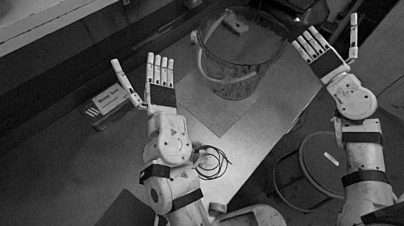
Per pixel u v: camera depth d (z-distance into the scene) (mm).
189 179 447
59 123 813
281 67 996
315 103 1985
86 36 722
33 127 762
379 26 1524
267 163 1670
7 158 738
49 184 697
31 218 644
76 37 698
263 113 861
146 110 500
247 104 879
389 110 1845
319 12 1235
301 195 1552
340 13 1264
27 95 695
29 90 690
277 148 1740
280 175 1625
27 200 670
